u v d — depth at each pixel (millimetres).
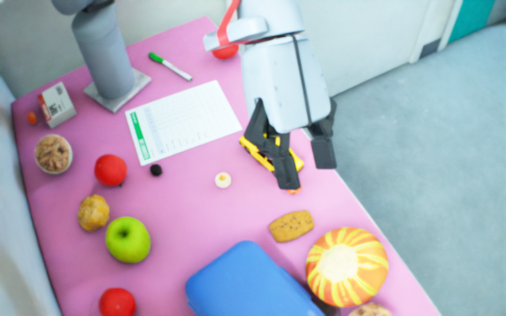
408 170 1576
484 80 1871
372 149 1640
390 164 1596
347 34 1492
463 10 1813
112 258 649
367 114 1745
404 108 1762
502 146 1628
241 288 547
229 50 858
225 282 553
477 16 1953
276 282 551
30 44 848
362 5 1395
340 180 727
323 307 595
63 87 844
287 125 435
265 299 537
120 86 819
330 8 1325
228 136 787
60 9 616
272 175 736
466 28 1992
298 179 449
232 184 727
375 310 525
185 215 695
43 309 526
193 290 547
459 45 2027
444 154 1614
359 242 547
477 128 1690
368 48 1643
